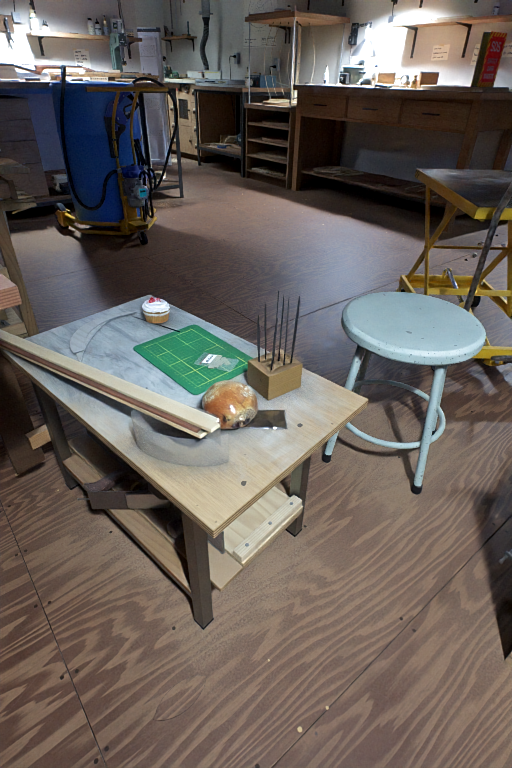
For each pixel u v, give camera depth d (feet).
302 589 3.314
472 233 11.016
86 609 3.161
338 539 3.677
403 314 3.794
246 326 6.745
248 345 3.301
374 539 3.683
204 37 17.611
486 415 5.067
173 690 2.756
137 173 8.944
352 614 3.167
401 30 12.295
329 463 4.395
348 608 3.202
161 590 3.287
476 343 3.403
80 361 3.061
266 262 9.053
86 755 2.488
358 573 3.428
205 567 2.701
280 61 15.929
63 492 4.032
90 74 11.201
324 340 6.432
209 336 3.384
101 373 2.659
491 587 3.354
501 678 2.846
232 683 2.795
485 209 4.602
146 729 2.591
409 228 11.278
